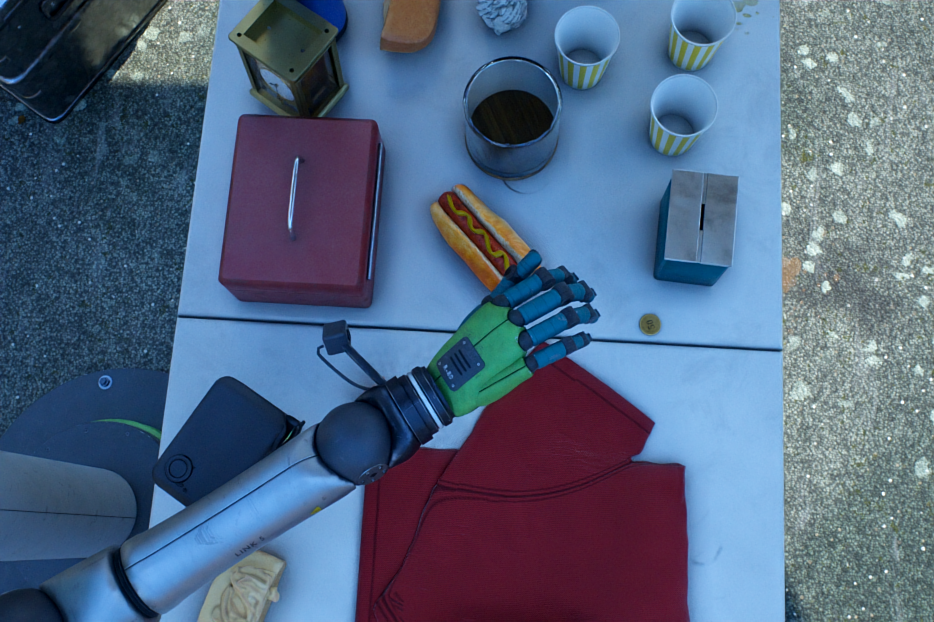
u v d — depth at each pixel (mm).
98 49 1967
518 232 1133
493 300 855
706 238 1027
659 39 1180
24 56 1801
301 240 1054
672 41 1127
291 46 1064
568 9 1195
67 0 1805
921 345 1815
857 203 1883
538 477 1059
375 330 1115
